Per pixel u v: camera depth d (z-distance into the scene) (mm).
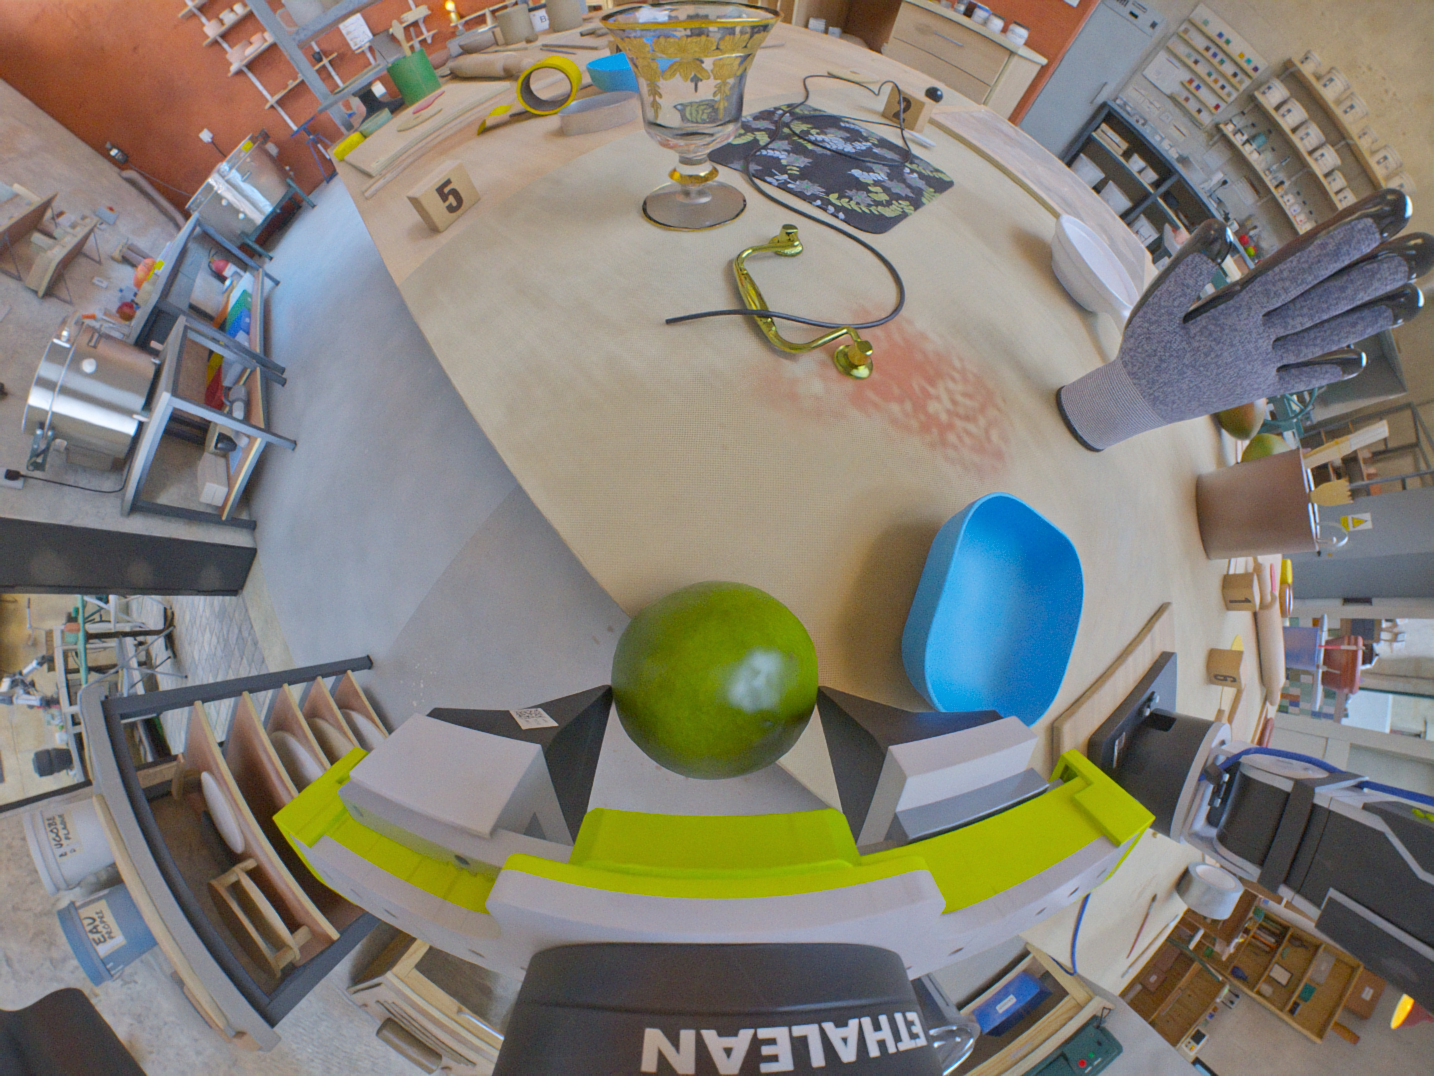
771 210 202
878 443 186
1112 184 1016
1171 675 154
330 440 945
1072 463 193
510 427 180
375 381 975
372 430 956
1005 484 187
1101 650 180
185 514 472
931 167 222
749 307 182
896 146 223
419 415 968
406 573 918
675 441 182
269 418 937
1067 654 134
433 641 903
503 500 953
